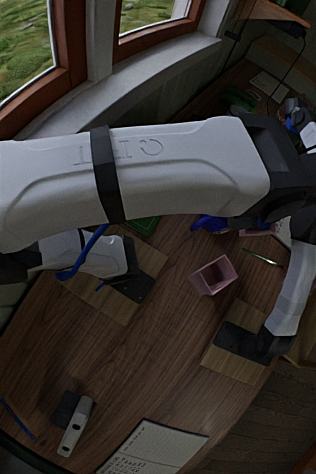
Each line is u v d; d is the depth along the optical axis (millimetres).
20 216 104
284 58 888
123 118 480
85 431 391
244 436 999
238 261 592
